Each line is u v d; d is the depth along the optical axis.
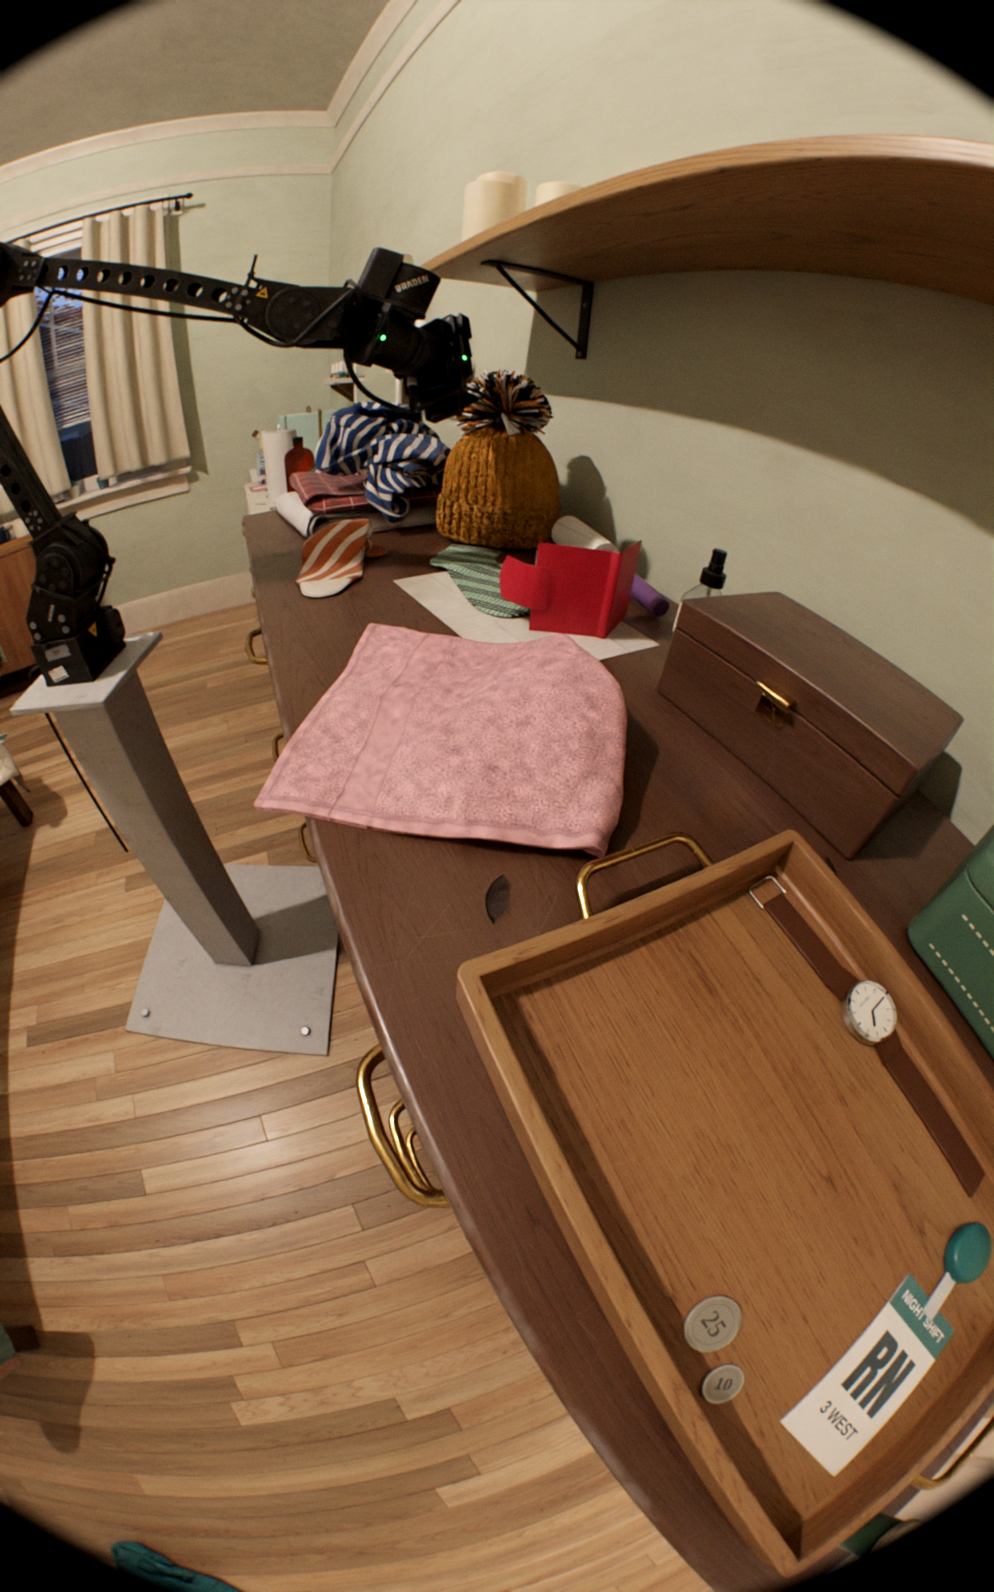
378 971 0.216
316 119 0.781
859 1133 0.148
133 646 0.575
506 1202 0.146
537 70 0.234
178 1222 0.619
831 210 0.123
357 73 0.498
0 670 1.677
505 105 0.333
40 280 0.193
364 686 0.360
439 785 0.280
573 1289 0.120
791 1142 0.151
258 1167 0.738
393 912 0.239
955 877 0.199
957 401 0.196
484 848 0.272
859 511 0.329
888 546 0.317
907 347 0.207
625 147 0.273
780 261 0.236
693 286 0.351
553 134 0.327
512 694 0.304
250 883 1.214
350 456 0.622
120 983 0.973
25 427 1.257
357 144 0.790
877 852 0.280
